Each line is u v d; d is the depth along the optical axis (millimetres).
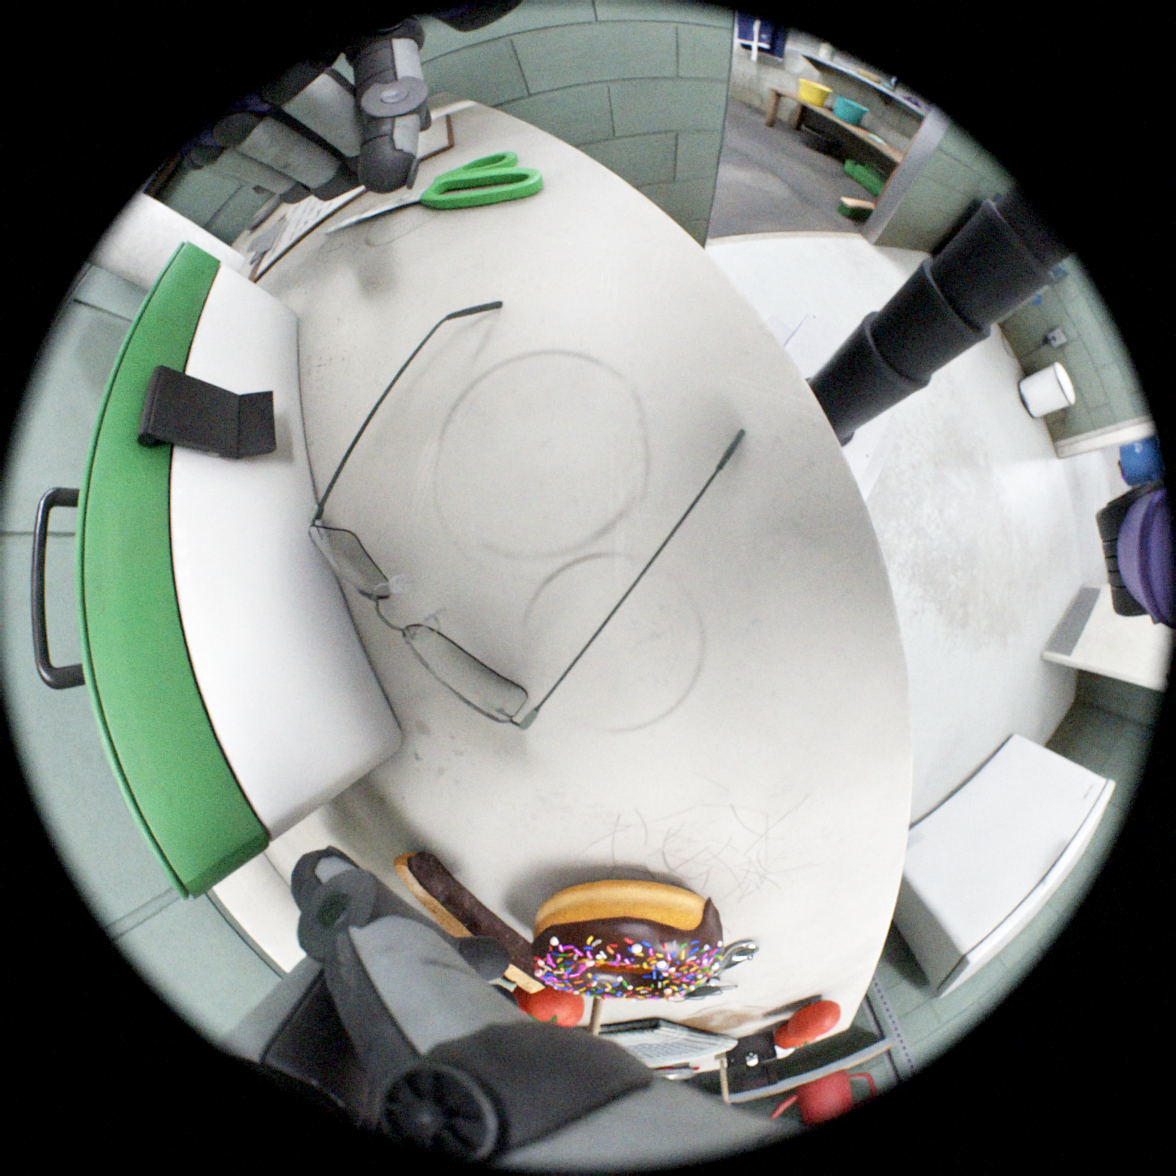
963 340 191
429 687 141
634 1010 138
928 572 856
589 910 104
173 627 54
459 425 135
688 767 126
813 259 839
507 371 131
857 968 106
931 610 858
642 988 90
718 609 123
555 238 124
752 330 114
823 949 114
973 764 796
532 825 138
